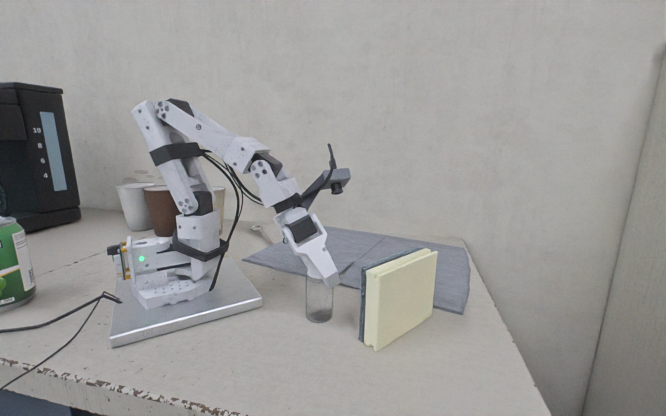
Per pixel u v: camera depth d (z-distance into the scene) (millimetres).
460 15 644
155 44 813
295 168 797
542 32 618
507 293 742
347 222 796
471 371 311
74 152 949
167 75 824
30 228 708
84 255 591
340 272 525
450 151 704
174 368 309
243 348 339
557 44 617
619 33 591
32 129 700
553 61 624
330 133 757
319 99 746
